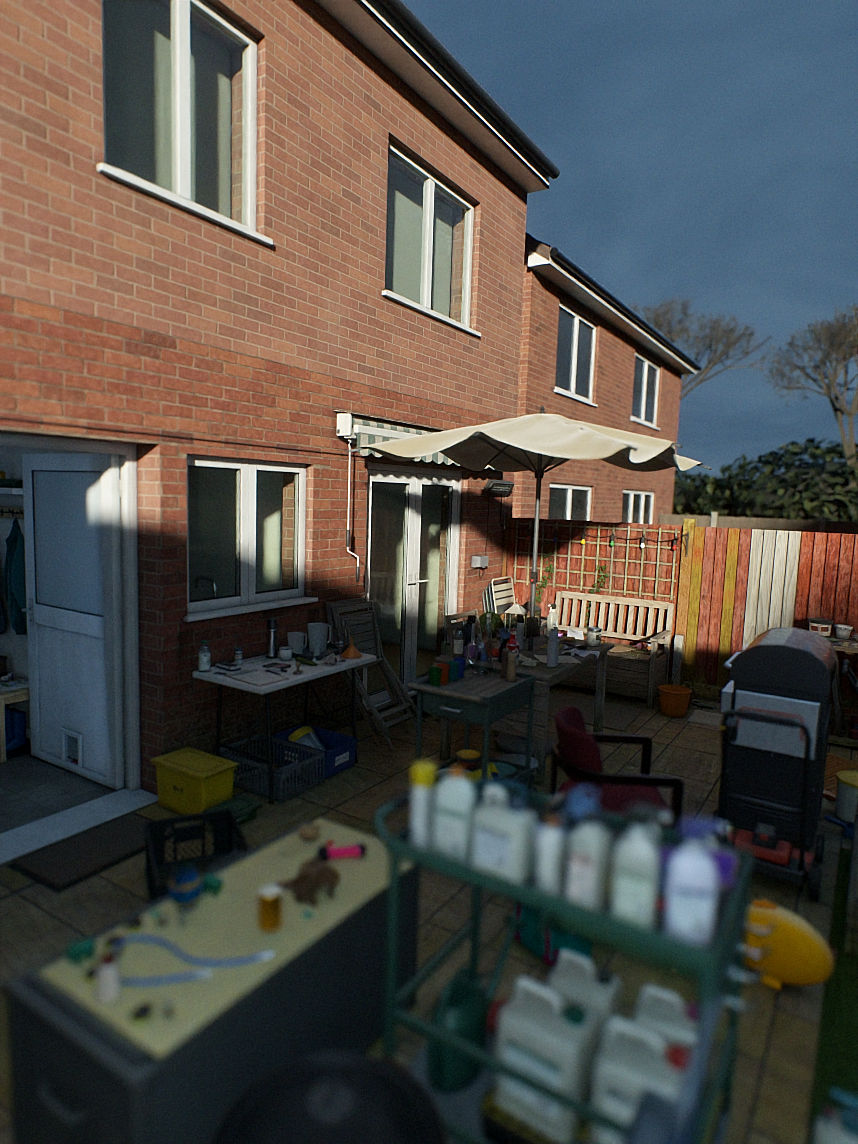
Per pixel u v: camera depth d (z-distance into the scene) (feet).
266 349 15.036
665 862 5.883
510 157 22.057
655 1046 5.605
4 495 16.350
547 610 24.780
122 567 13.656
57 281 11.193
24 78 10.521
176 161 13.157
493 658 16.025
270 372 15.208
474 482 23.226
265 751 16.074
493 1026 7.334
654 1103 4.666
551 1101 5.813
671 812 10.088
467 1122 6.297
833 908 10.776
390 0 15.723
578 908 5.321
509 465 19.864
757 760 12.407
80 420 11.725
